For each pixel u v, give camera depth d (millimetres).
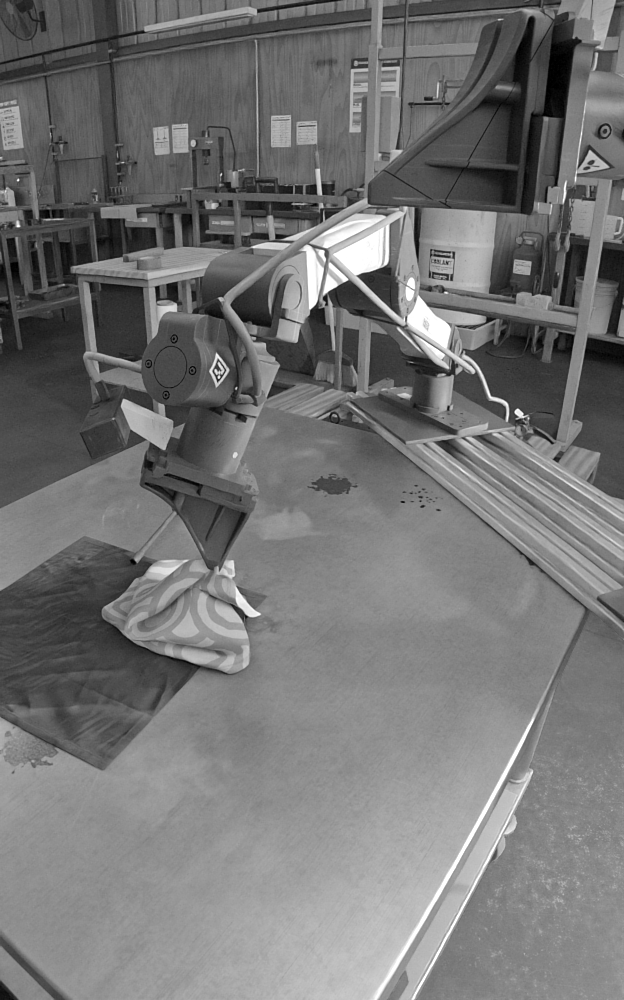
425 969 835
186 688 564
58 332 5258
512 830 1191
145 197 6660
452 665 591
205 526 602
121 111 6382
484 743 509
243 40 5253
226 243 3810
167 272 2836
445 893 418
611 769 1489
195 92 5809
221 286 523
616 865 1263
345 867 415
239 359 508
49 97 6847
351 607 667
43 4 6338
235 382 507
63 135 6978
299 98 5284
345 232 610
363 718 535
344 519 822
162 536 785
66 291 5113
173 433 1064
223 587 605
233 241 3757
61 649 602
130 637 599
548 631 631
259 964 356
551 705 1686
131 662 590
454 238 4505
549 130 299
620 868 1256
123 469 946
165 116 6115
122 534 788
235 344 487
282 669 587
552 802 1415
